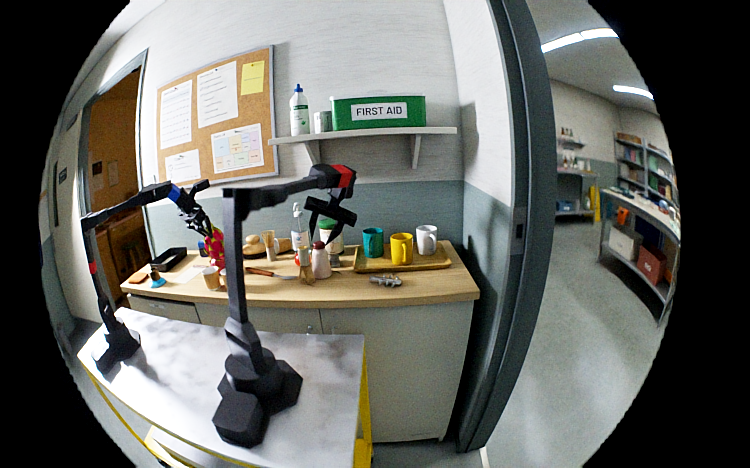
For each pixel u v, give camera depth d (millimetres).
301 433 472
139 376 538
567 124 3792
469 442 943
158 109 1074
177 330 800
